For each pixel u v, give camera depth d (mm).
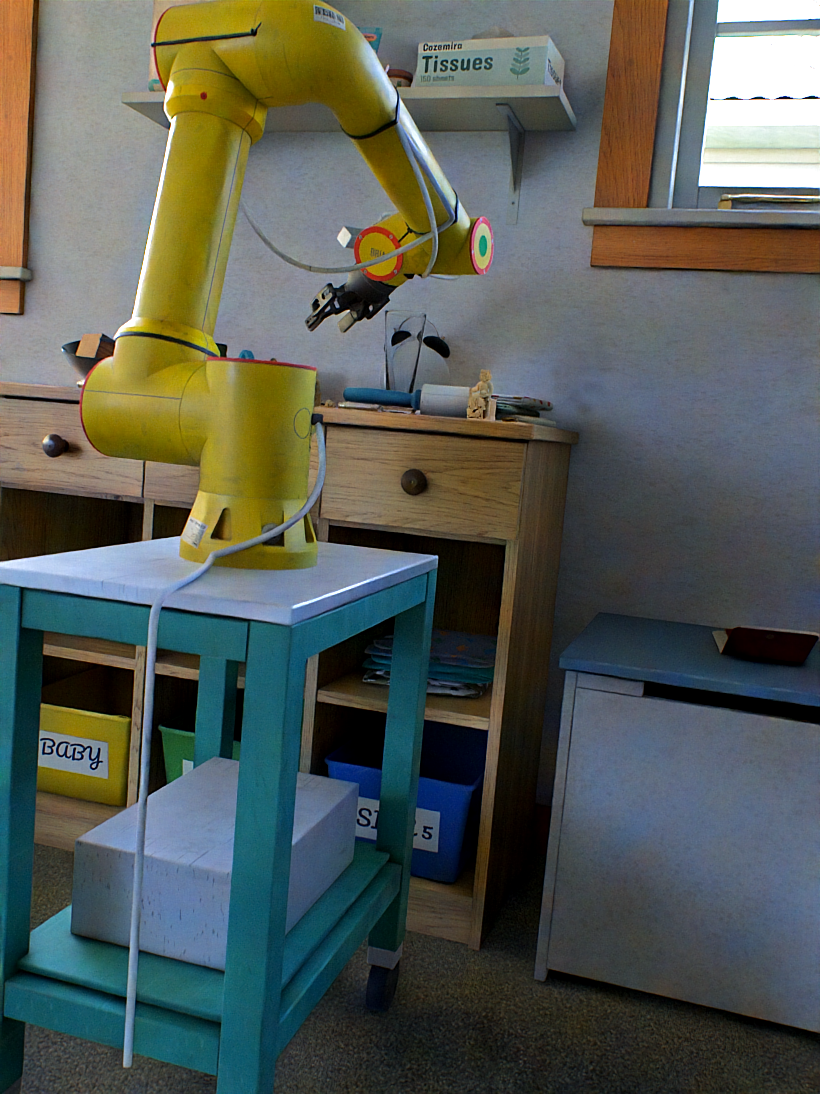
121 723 1708
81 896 1032
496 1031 1317
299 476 1079
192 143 1138
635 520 1812
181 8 1168
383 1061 1234
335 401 1964
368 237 1479
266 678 861
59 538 1876
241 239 1997
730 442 1754
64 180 2104
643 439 1797
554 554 1775
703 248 1728
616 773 1394
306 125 1895
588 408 1822
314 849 1128
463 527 1457
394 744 1293
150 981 967
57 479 1653
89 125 2077
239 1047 897
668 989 1395
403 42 1871
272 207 1972
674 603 1803
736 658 1482
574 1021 1355
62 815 1724
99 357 1642
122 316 2088
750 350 1733
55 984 968
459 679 1584
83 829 1728
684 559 1792
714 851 1363
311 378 1078
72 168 2096
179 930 1003
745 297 1729
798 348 1711
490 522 1444
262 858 876
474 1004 1375
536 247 1827
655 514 1801
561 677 1873
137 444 1121
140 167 2050
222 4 1139
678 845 1376
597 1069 1255
